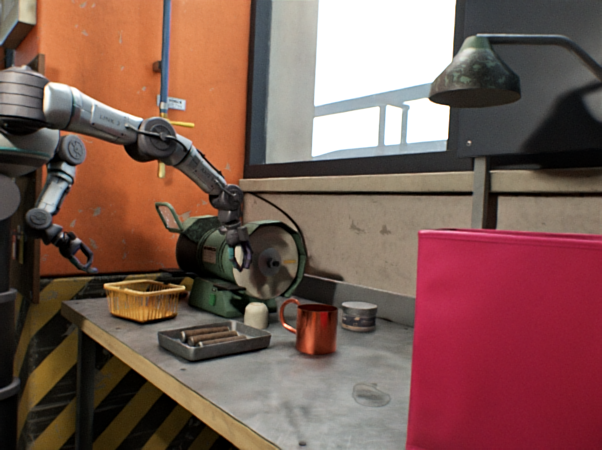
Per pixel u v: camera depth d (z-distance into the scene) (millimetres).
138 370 981
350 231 1571
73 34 1607
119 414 1775
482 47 810
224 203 1119
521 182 1106
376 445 636
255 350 1034
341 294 1516
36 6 1555
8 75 796
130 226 1760
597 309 528
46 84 828
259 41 2005
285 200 1836
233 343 989
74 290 1655
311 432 665
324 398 787
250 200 2018
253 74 1997
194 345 1003
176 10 1820
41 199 1241
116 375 1760
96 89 1661
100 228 1695
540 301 552
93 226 1681
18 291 1642
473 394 582
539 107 1029
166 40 1728
